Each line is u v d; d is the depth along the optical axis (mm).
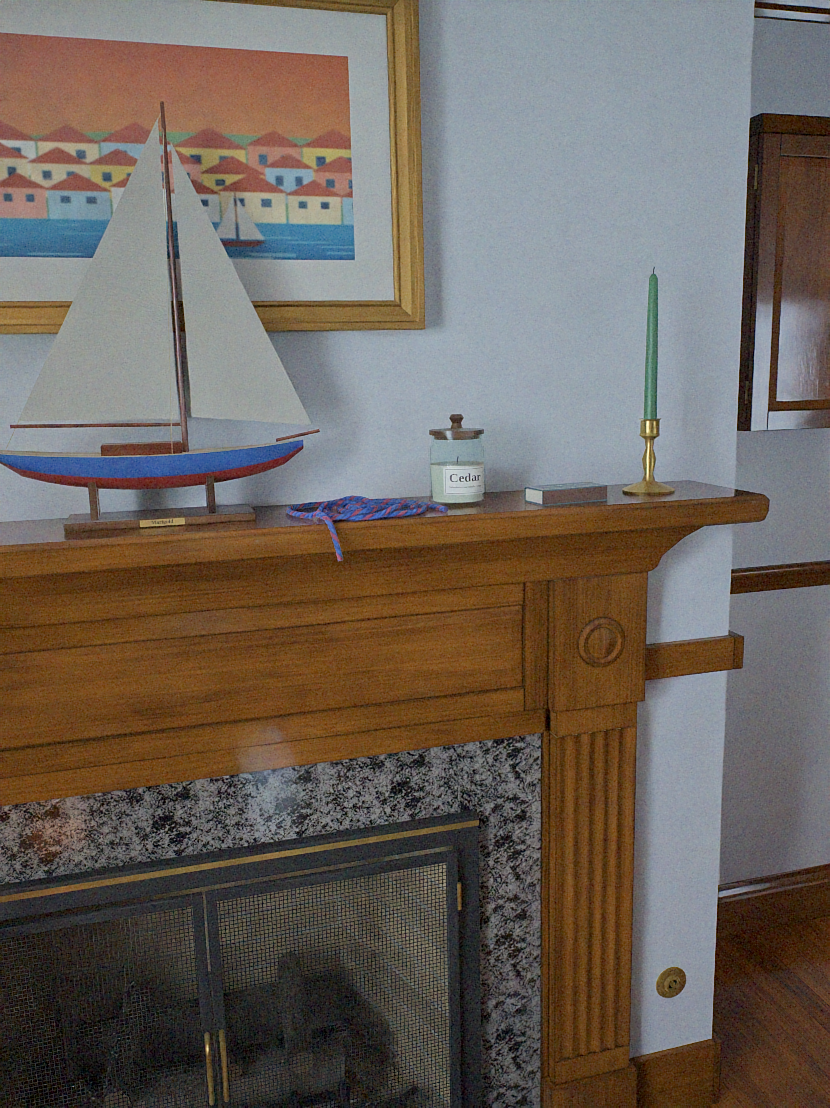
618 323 1590
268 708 1509
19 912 1447
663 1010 1881
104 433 1393
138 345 1290
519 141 1487
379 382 1494
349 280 1430
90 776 1458
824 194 2084
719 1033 2150
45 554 1187
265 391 1349
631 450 1639
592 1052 1797
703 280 1619
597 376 1596
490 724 1635
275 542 1266
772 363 2127
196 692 1470
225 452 1314
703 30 1539
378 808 1611
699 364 1646
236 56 1329
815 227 2092
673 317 1616
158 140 1251
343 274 1426
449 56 1434
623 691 1658
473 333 1522
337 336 1462
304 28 1348
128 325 1282
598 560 1581
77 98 1283
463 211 1482
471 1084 1738
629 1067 1824
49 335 1348
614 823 1715
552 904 1723
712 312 1635
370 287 1440
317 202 1396
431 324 1500
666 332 1617
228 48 1324
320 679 1523
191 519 1303
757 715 2430
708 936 1879
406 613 1543
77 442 1385
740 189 1608
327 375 1469
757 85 2118
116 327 1278
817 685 2466
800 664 2439
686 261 1604
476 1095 1745
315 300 1413
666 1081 1895
